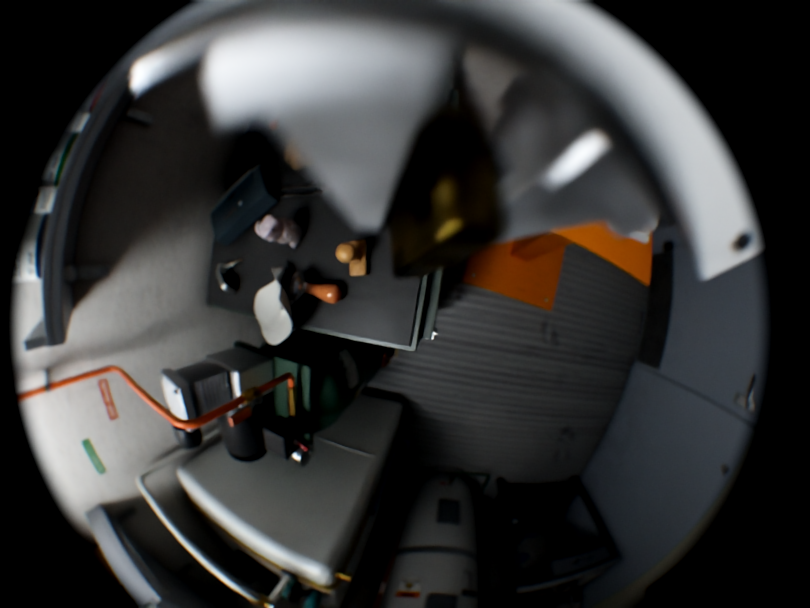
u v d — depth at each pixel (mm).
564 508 918
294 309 415
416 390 1205
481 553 833
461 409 1162
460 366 1133
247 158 405
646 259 269
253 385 425
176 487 330
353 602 490
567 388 1002
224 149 383
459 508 884
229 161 422
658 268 640
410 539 739
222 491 352
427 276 360
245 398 304
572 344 973
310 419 500
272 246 411
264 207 386
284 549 266
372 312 380
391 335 378
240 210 372
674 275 502
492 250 1007
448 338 1130
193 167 318
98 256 145
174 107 151
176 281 389
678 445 283
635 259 281
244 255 433
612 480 667
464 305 1090
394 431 882
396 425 927
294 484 476
